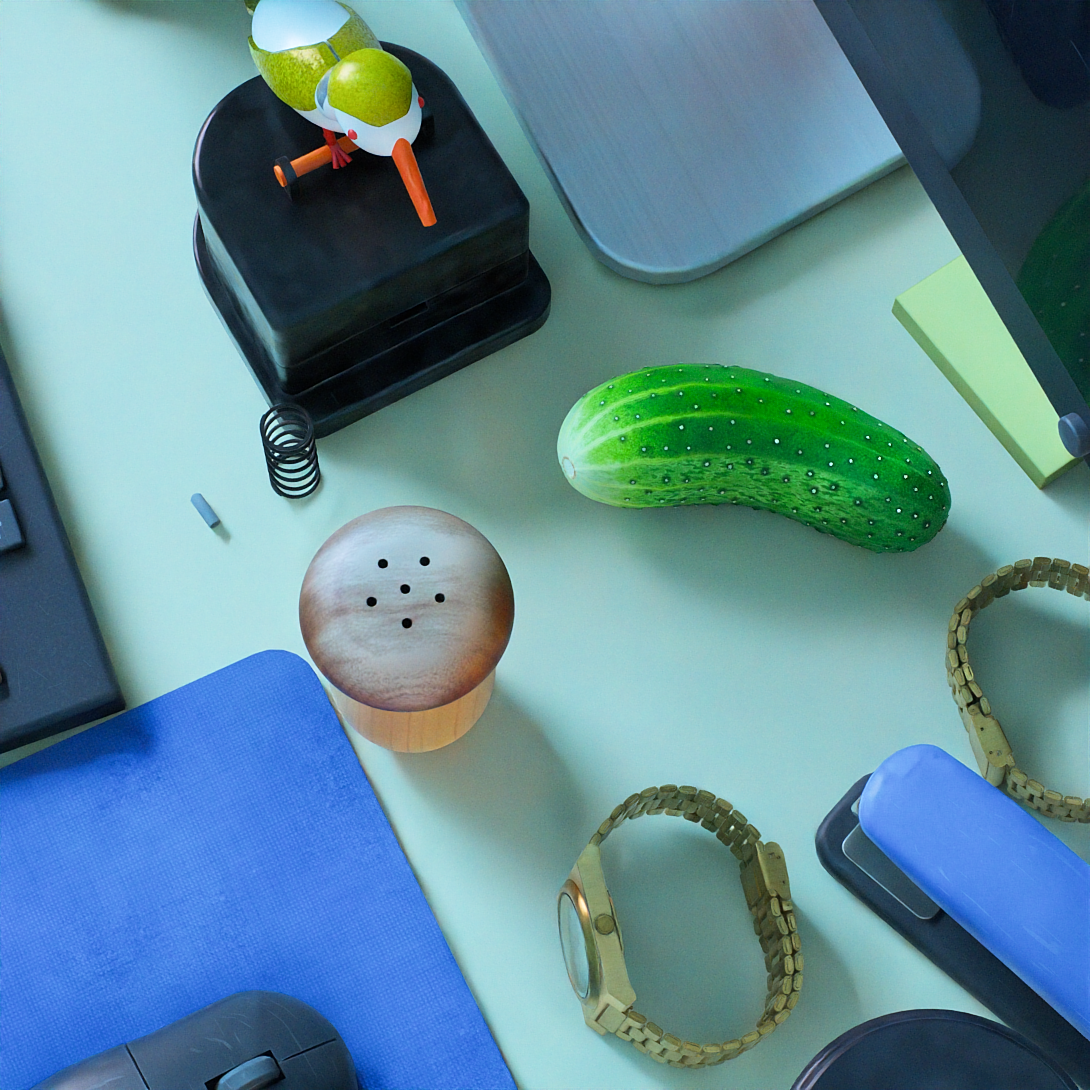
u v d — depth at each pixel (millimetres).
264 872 777
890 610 814
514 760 795
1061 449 823
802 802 791
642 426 789
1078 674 807
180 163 868
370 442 832
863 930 777
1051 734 800
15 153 868
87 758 789
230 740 792
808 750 797
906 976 772
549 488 827
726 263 851
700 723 800
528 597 814
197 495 820
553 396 839
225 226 795
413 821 788
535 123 861
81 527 820
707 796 766
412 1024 761
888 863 775
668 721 800
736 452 791
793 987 747
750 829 764
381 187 800
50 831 781
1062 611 814
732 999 769
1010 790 788
